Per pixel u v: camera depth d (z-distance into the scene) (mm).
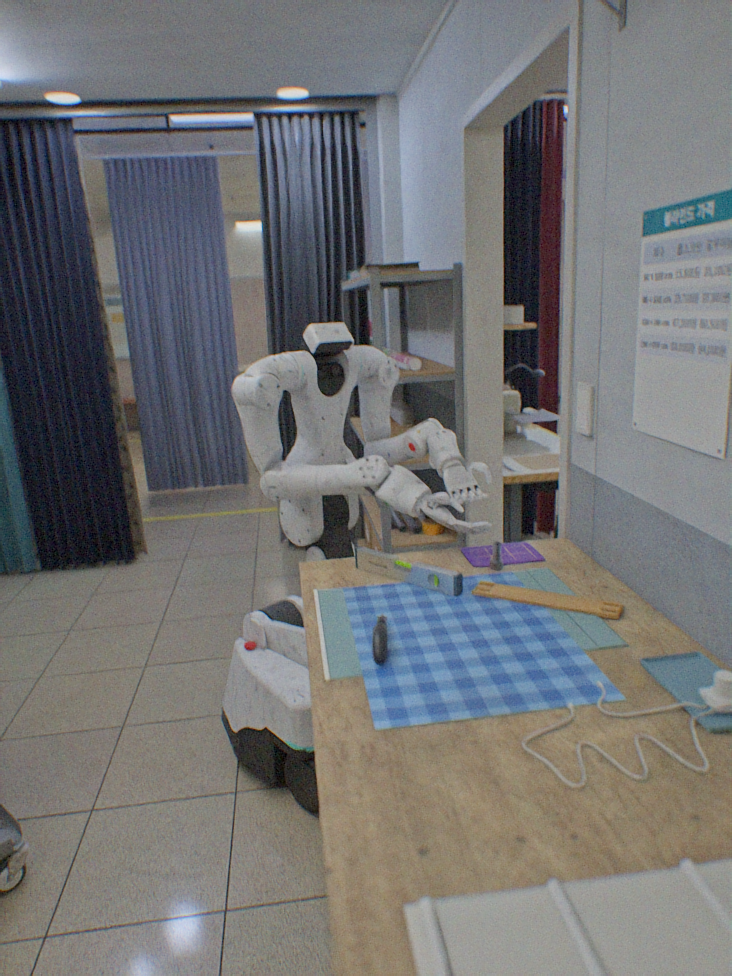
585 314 1585
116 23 2467
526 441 3409
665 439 1283
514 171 3717
